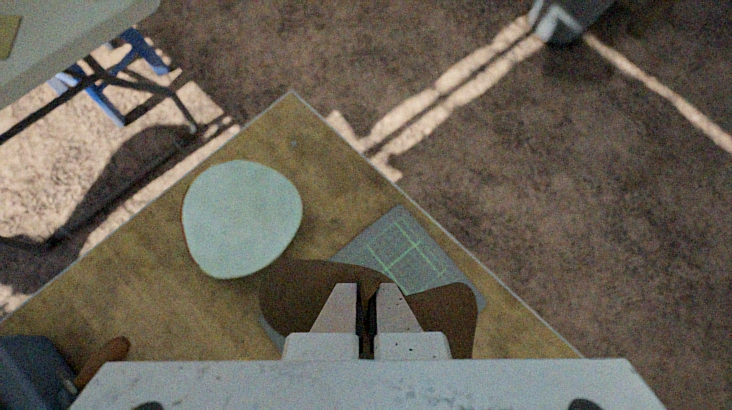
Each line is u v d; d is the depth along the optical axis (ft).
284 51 5.157
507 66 5.286
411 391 0.242
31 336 1.448
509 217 4.612
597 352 4.190
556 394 0.240
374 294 0.412
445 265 1.723
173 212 1.739
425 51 5.285
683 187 4.866
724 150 5.067
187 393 0.241
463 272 1.729
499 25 5.496
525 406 0.232
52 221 4.294
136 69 4.946
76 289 1.615
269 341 1.595
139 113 4.759
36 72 2.192
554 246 4.531
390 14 5.446
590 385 0.246
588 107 5.154
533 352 1.641
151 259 1.670
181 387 0.245
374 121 4.908
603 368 0.258
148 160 4.577
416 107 5.006
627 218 4.692
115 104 4.778
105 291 1.619
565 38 5.309
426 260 1.725
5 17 2.227
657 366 4.180
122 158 4.567
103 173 4.497
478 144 4.888
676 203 4.792
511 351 1.637
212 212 1.646
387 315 0.365
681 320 4.348
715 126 5.175
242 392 0.242
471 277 1.724
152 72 4.946
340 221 1.770
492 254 4.460
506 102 5.106
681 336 4.293
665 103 5.244
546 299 4.335
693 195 4.839
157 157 4.510
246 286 1.658
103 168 4.516
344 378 0.251
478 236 4.517
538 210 4.660
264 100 4.912
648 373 4.152
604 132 5.049
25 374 1.273
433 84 5.129
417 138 4.868
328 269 0.606
